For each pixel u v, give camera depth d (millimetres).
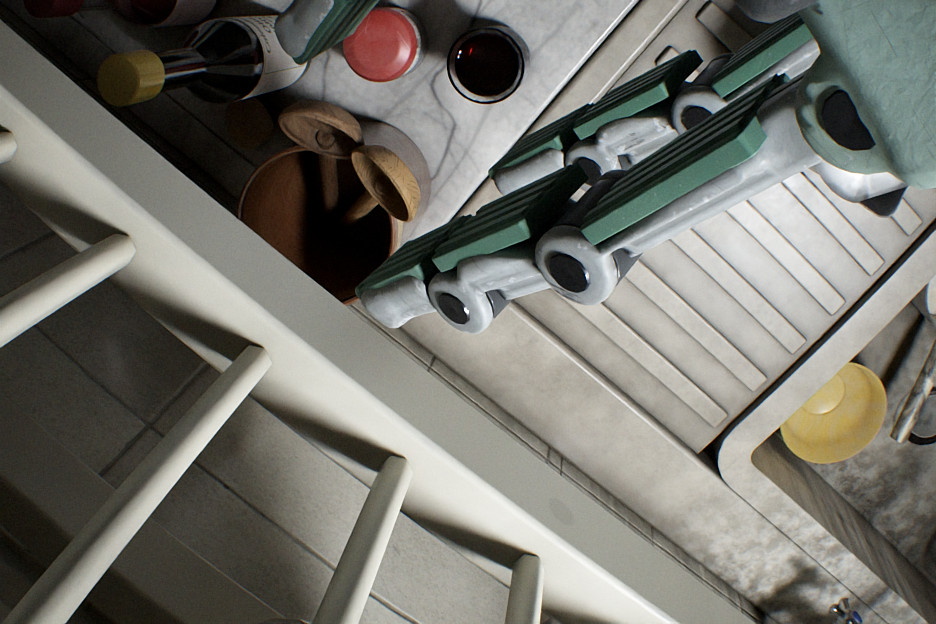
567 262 125
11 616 89
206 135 703
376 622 445
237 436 488
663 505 776
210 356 179
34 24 684
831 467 916
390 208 475
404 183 415
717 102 148
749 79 140
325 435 182
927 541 935
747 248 676
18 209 491
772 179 96
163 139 710
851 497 927
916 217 630
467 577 535
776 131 92
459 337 740
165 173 187
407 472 178
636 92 163
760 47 136
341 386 176
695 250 679
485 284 148
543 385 745
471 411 203
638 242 120
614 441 756
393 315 176
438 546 541
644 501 777
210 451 461
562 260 125
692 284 697
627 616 189
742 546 781
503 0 618
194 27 665
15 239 469
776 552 778
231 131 652
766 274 682
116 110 688
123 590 217
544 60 632
